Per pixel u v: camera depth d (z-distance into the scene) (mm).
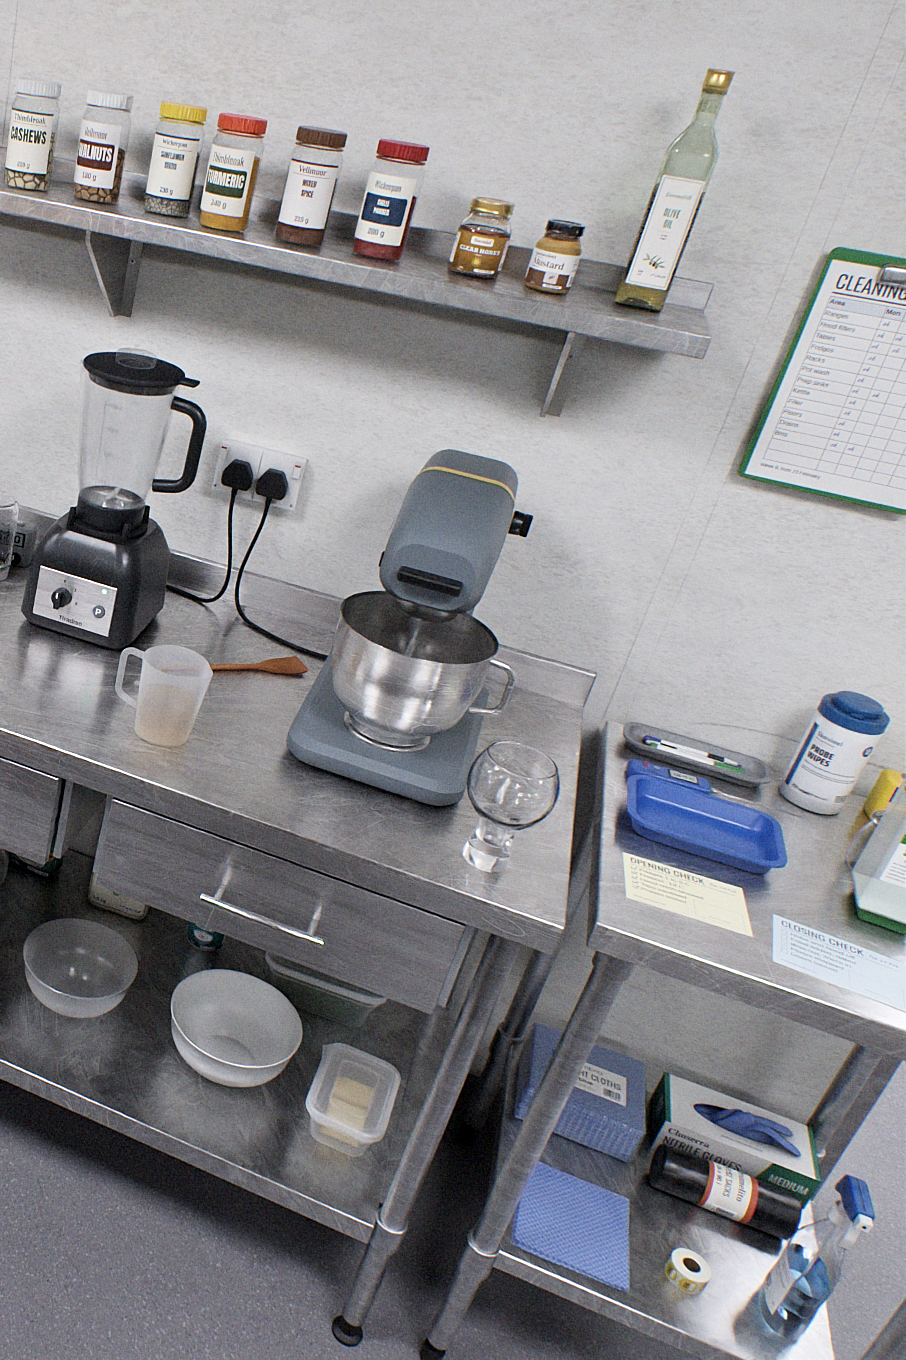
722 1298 1802
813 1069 2104
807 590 1822
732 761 1886
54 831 1811
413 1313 2019
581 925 2177
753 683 1904
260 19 1827
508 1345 1991
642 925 1511
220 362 2051
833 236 1645
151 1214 2120
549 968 2133
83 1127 2264
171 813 1657
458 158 1791
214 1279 2026
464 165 1791
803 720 1895
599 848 1654
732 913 1556
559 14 1674
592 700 2015
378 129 1819
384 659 1621
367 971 1631
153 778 1658
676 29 1628
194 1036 2112
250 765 1719
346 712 1787
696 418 1795
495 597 2015
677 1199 1952
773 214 1662
